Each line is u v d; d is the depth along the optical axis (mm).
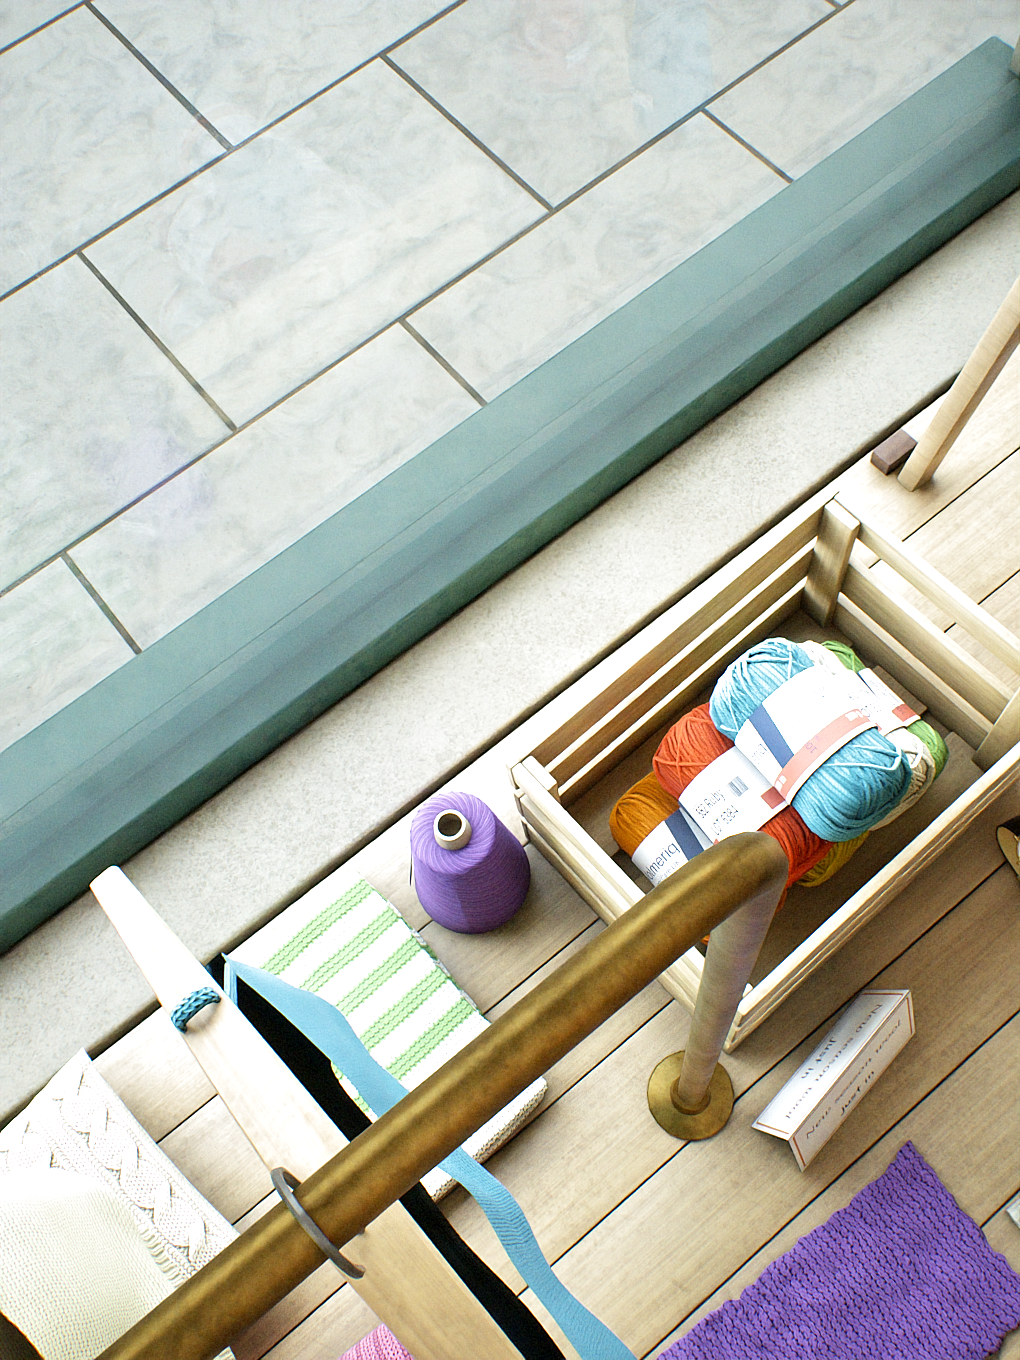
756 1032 1119
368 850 1211
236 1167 1111
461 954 1166
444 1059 1103
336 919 1153
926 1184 1060
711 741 1043
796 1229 1058
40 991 1184
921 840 970
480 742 1245
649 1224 1067
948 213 1379
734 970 569
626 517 1327
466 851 1045
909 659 1183
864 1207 1056
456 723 1253
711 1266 1052
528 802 1083
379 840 1214
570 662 1269
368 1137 393
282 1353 1053
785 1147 1082
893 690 1219
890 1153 1074
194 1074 1144
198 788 1216
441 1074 398
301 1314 1062
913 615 1121
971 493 1306
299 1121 480
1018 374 1356
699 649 1136
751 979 1126
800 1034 1116
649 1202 1074
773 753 973
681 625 1056
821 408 1359
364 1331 1054
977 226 1433
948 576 1273
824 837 979
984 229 1431
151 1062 1151
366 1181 386
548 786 1012
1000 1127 1075
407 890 1193
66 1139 1052
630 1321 1041
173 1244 1015
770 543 1077
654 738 1220
